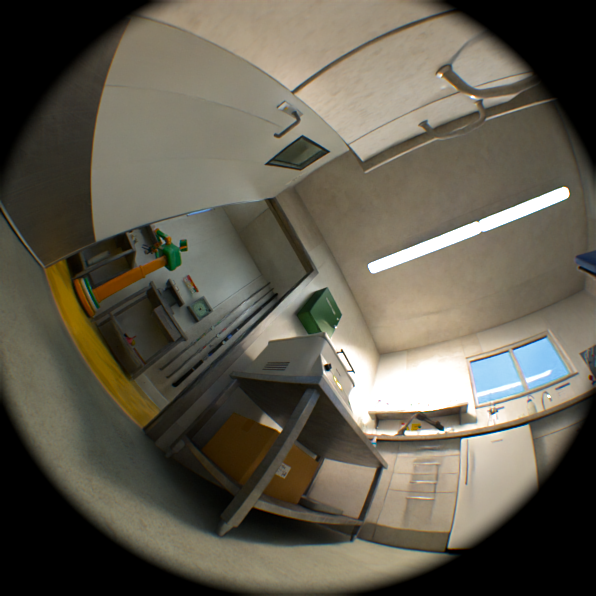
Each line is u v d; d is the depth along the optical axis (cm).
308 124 74.1
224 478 33.1
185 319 254.2
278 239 350.4
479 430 64.5
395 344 274.9
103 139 22.5
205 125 45.0
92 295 108.9
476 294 178.8
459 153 124.1
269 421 106.1
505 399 91.9
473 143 108.6
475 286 176.3
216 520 21.9
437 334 230.9
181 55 15.4
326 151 120.7
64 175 19.7
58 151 13.0
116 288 135.9
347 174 200.8
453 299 199.7
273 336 135.9
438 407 134.1
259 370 89.1
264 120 58.1
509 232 125.9
